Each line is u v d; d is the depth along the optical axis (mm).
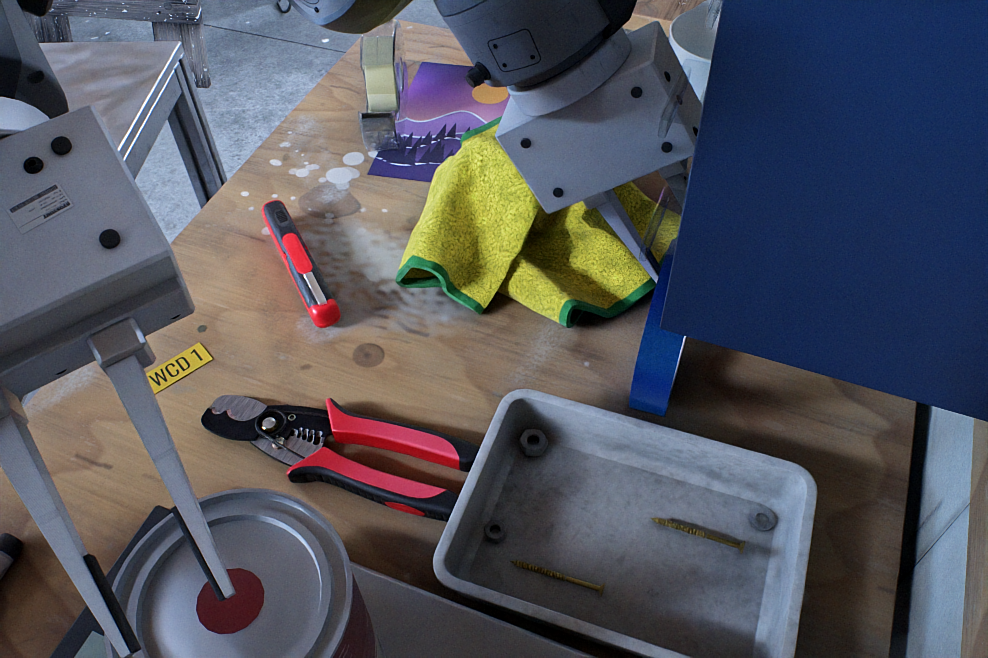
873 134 303
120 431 588
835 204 332
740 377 604
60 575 518
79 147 259
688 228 371
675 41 713
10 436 245
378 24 468
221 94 2348
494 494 544
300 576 352
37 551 529
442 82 852
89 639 459
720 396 594
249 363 625
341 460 549
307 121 819
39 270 244
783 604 470
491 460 536
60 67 1064
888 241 335
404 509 534
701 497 539
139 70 1052
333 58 2448
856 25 277
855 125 303
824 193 330
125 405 255
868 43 279
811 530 488
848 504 535
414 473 560
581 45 416
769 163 330
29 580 516
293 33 2548
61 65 1067
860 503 536
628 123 450
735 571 506
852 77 290
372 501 548
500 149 657
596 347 626
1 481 564
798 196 336
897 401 586
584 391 600
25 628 496
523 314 649
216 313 658
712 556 513
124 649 235
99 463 571
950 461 511
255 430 572
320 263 691
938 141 295
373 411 594
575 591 501
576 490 545
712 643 478
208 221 729
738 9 289
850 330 378
